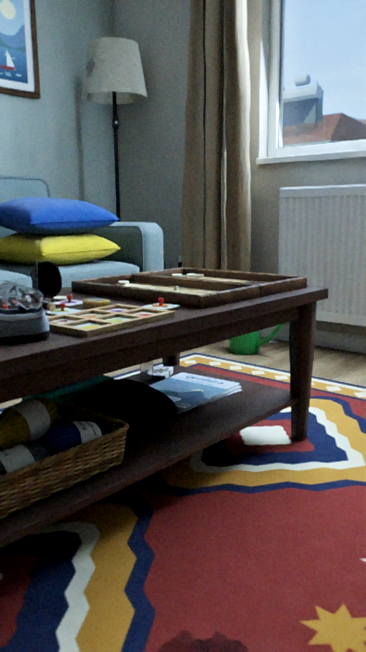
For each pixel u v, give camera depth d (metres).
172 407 1.342
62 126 3.166
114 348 0.979
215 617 0.910
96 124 3.338
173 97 3.115
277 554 1.075
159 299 1.217
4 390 0.874
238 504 1.260
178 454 1.210
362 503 1.258
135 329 1.019
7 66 2.865
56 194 3.193
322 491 1.313
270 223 2.829
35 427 1.077
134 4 3.197
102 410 1.310
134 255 2.556
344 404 1.898
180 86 3.071
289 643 0.854
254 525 1.175
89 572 1.028
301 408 1.580
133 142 3.373
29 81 2.966
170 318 1.120
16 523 0.945
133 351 1.071
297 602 0.943
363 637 0.864
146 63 3.207
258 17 2.693
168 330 1.077
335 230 2.471
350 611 0.920
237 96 2.705
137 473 1.123
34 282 1.409
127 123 3.381
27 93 2.954
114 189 3.503
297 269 2.632
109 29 3.321
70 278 2.230
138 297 1.347
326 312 2.561
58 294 1.470
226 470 1.426
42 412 1.099
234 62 2.688
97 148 3.366
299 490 1.319
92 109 3.303
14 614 0.923
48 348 0.884
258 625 0.892
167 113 3.162
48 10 3.010
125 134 3.407
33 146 3.046
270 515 1.213
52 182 3.163
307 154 2.604
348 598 0.951
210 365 2.399
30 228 2.184
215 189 2.781
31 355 0.855
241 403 1.521
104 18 3.285
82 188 3.321
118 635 0.874
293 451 1.533
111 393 1.395
